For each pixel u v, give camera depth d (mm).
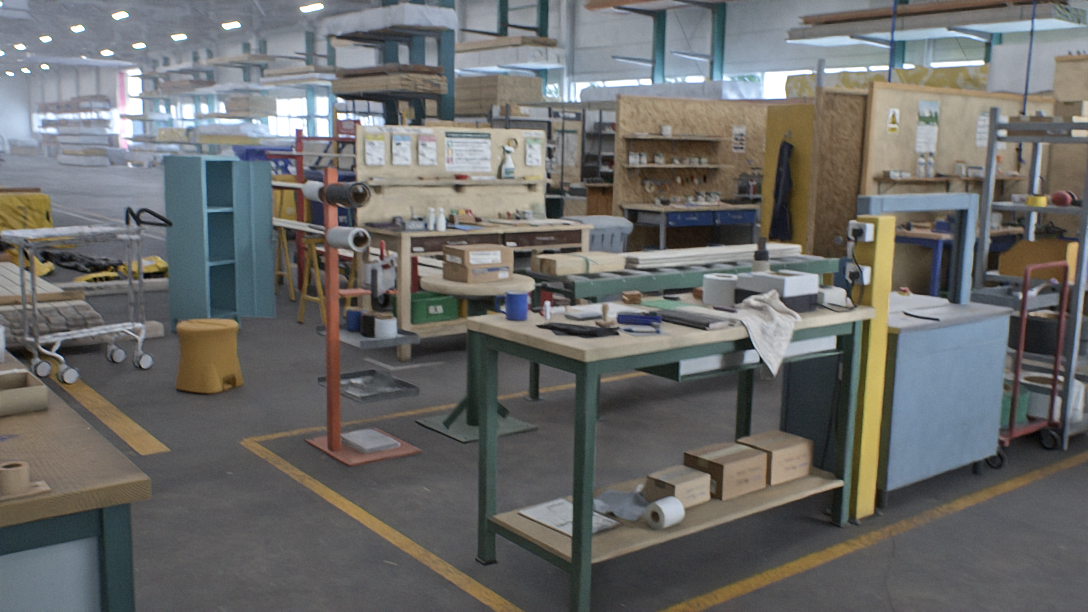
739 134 11542
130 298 6620
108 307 8834
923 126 8264
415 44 18266
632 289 5526
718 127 11313
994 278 5384
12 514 1651
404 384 4947
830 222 8788
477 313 5213
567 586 3432
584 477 3105
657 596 3370
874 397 4045
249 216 7727
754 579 3518
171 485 4348
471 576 3494
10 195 13676
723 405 5894
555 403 5861
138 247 6503
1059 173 9597
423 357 7043
